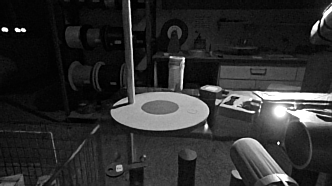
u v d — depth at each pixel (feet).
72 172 5.155
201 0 7.036
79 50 7.877
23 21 14.839
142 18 7.457
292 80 5.729
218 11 7.174
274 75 5.725
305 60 5.460
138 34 6.509
